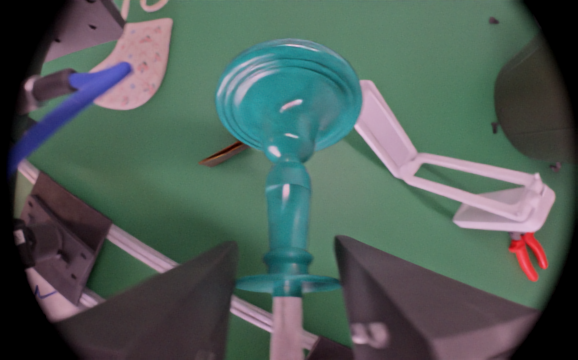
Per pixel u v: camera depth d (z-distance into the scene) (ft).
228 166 1.416
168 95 1.431
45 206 1.296
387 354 0.181
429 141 1.445
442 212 1.425
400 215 1.419
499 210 0.877
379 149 1.229
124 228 1.386
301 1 1.478
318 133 0.528
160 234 1.388
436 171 1.437
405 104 1.454
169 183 1.405
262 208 1.407
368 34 1.474
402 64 1.467
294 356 0.308
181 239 1.389
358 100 0.527
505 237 1.424
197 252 1.387
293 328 0.327
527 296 1.406
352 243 0.349
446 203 1.428
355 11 1.481
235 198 1.407
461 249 1.415
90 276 1.365
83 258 1.256
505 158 1.450
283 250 0.364
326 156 1.429
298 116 0.481
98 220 1.300
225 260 0.337
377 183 1.426
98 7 0.261
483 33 1.494
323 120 0.528
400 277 0.214
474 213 1.217
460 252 1.414
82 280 1.261
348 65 0.467
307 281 0.312
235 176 1.414
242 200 1.407
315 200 1.415
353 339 0.298
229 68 0.465
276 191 0.420
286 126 0.470
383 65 1.465
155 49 1.372
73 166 1.398
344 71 0.466
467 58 1.480
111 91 1.376
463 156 1.445
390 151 1.279
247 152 1.422
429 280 0.200
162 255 1.368
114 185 1.398
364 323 0.247
